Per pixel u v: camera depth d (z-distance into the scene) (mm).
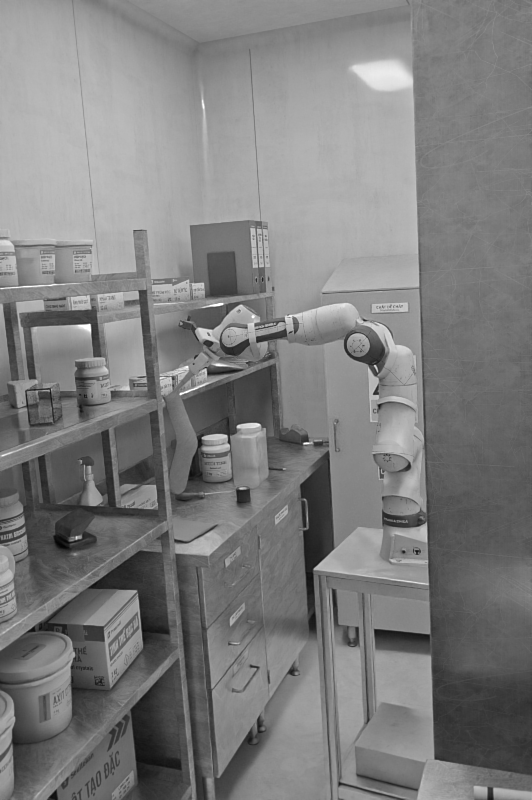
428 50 874
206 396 3805
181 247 3555
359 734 2618
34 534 2189
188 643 2361
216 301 3056
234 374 3226
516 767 988
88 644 2077
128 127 3116
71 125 2749
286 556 3017
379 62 3412
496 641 968
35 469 2414
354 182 3543
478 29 852
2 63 2407
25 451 1645
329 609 2275
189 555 2292
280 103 3597
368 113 3467
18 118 2478
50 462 2451
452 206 894
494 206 879
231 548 2507
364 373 3212
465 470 944
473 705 994
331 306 2269
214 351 2454
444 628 989
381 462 2179
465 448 939
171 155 3464
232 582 2514
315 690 3163
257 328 2298
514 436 916
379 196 3515
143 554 2349
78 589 1826
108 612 2135
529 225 869
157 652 2284
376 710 2558
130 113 3131
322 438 3714
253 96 3636
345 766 2439
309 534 3937
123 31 3082
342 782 2370
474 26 853
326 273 3664
